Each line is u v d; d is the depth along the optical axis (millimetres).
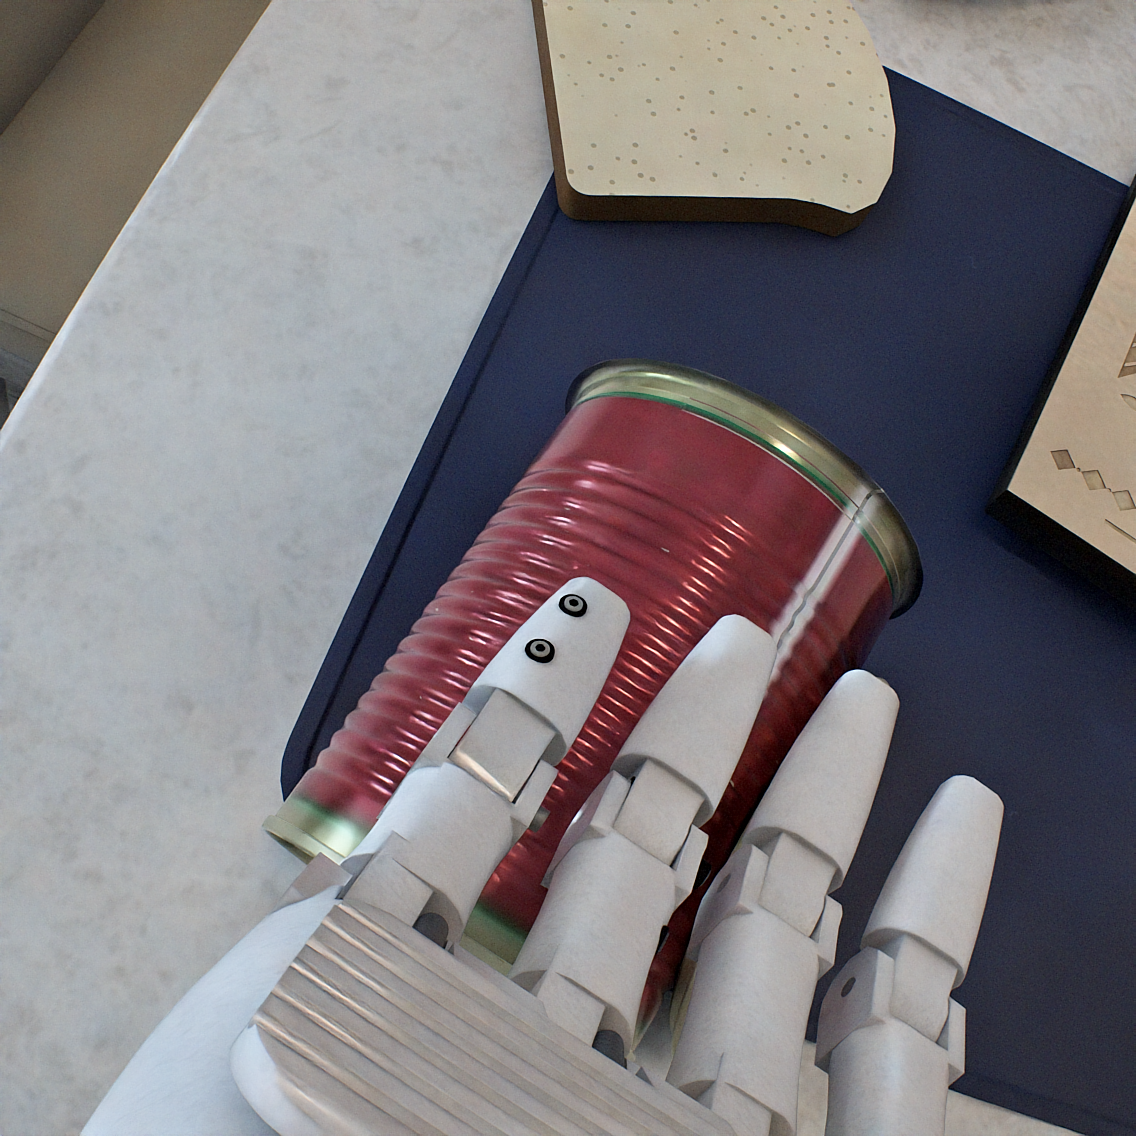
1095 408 339
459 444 324
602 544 236
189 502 308
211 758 291
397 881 118
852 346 357
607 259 350
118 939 274
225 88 346
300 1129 57
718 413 246
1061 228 387
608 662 159
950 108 393
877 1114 129
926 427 353
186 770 289
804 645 239
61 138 661
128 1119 63
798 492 241
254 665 299
